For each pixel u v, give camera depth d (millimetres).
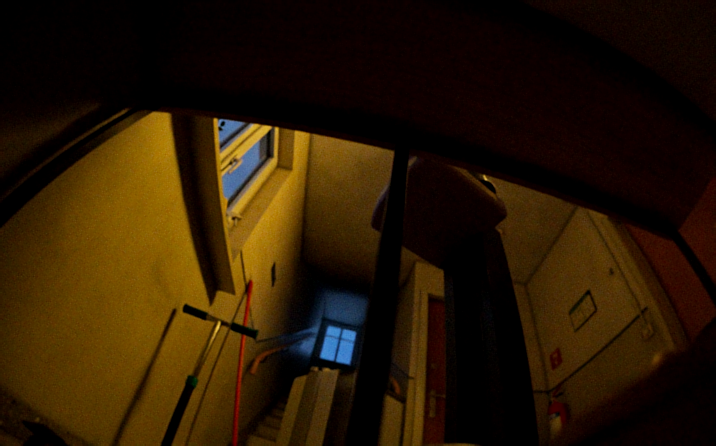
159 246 838
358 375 232
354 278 3941
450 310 818
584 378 1807
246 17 504
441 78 544
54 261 434
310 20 503
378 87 574
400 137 591
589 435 105
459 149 611
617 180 594
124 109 553
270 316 2481
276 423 2823
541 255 2851
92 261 555
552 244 2748
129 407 717
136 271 738
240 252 1556
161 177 778
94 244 555
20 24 210
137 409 761
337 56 544
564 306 2338
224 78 592
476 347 654
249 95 613
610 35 299
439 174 785
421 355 2317
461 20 467
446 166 773
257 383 2399
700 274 489
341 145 2464
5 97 241
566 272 2430
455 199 823
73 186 460
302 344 5038
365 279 3816
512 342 632
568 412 1832
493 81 528
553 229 2641
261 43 538
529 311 2847
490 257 822
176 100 602
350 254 3198
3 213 262
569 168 606
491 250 854
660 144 509
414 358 2302
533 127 569
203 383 1305
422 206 853
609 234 1932
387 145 651
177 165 844
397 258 339
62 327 462
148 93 617
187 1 479
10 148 282
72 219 474
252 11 496
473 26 470
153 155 715
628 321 1552
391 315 281
